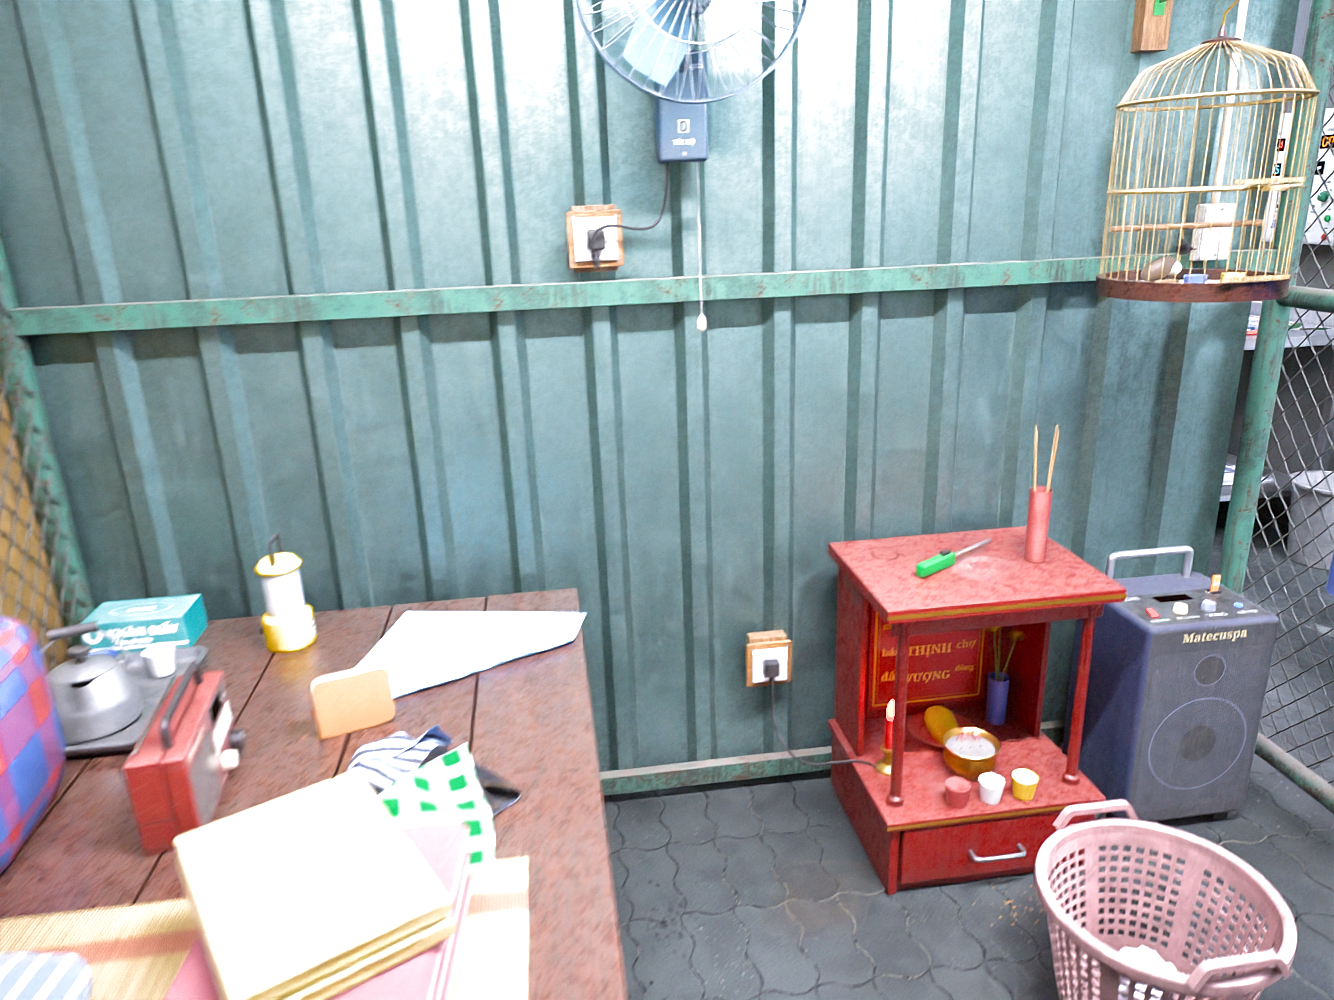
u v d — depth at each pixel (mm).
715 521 2171
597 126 1844
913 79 1930
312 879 973
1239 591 2354
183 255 1810
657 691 2287
